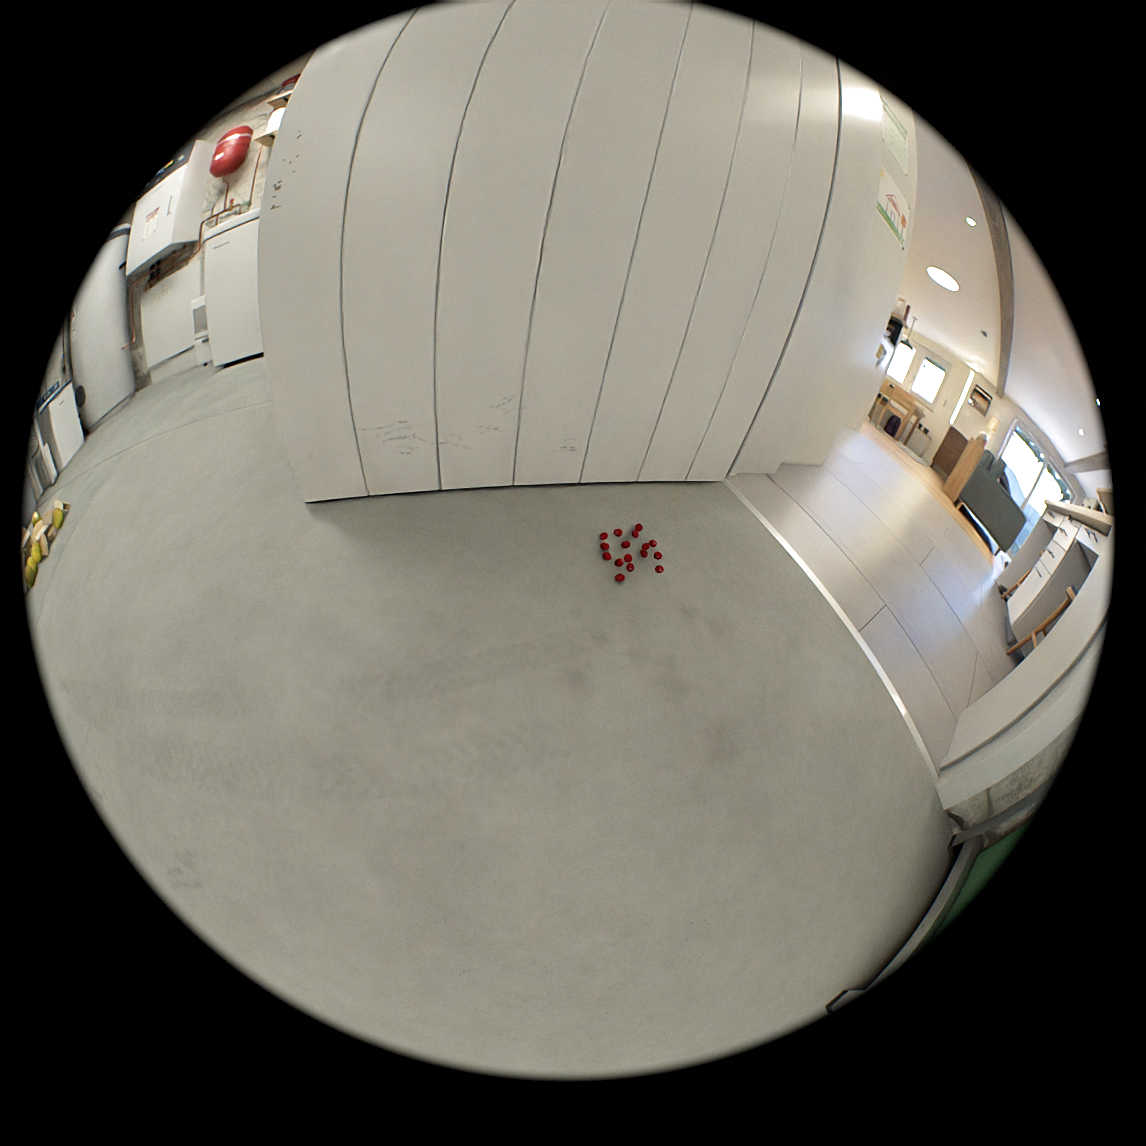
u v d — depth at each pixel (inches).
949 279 37.84
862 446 67.49
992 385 72.69
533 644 13.84
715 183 9.85
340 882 4.87
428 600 14.40
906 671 14.71
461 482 19.84
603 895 6.59
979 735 6.60
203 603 10.28
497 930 5.12
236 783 5.70
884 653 15.87
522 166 8.38
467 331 13.73
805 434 33.63
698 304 15.50
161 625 8.10
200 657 8.43
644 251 12.74
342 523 16.67
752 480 30.01
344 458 15.94
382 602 13.74
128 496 12.03
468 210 9.46
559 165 8.69
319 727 8.95
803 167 8.06
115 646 5.10
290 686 9.63
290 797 6.50
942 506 60.03
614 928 5.53
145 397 29.59
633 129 7.32
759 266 13.99
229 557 12.77
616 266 13.13
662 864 7.55
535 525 19.45
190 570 11.12
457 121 5.71
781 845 7.65
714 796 9.63
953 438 113.38
